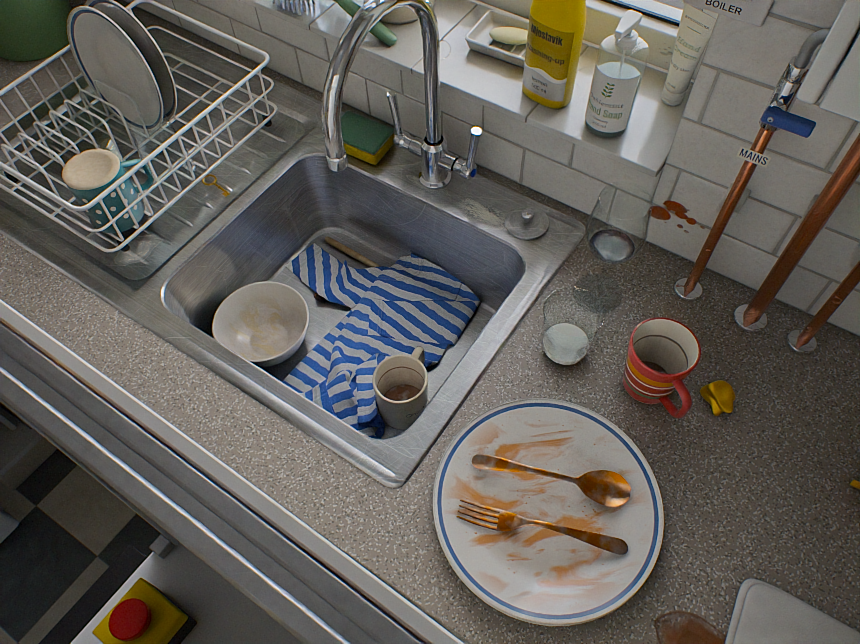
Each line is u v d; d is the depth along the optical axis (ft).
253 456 2.917
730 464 2.845
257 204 3.736
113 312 3.331
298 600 0.692
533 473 2.710
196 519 0.739
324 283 4.057
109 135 4.011
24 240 3.569
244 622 2.642
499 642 2.510
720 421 2.947
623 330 3.202
